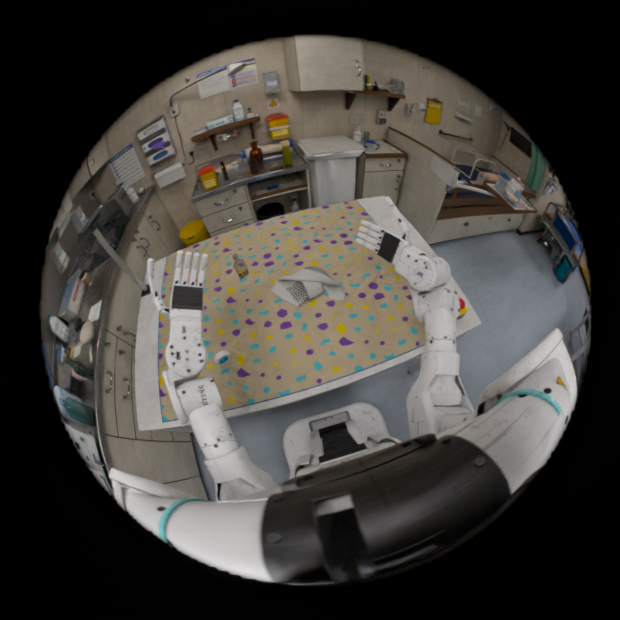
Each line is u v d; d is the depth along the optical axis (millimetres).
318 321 752
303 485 103
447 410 344
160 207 1555
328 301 788
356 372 659
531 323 1501
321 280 789
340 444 569
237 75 851
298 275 809
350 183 1673
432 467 77
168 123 986
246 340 730
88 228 452
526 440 60
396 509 61
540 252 1997
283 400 629
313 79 865
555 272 1768
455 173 1156
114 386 698
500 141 1602
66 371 506
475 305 1649
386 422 1276
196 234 1714
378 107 1376
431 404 354
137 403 614
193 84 695
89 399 523
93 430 454
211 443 320
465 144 1784
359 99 1288
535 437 57
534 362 126
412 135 1685
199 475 1108
